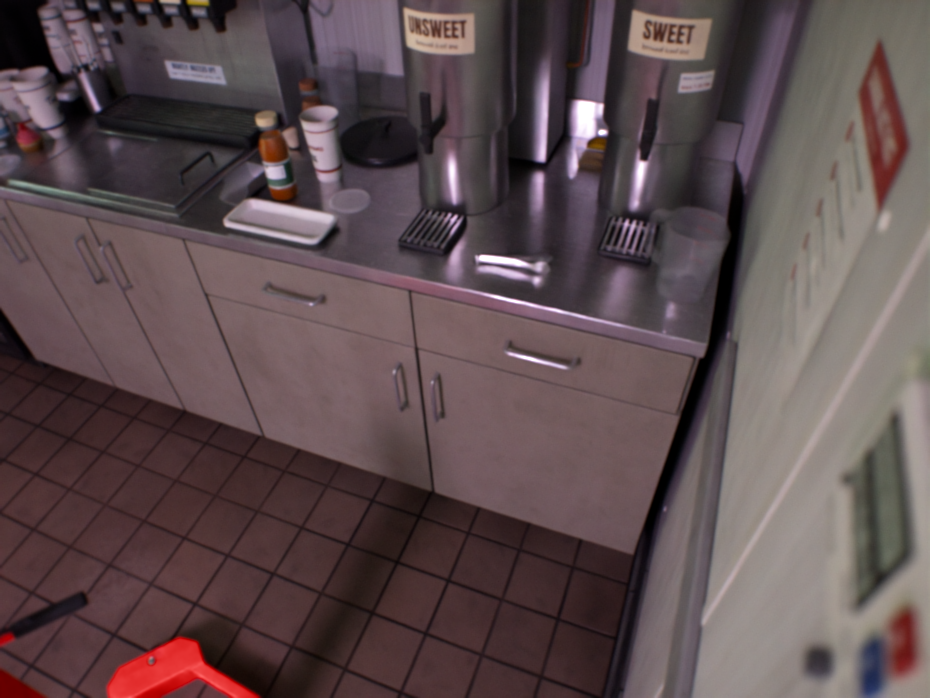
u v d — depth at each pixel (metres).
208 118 1.756
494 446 1.563
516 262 1.265
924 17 0.426
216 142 1.680
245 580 1.769
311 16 1.723
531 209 1.432
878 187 0.452
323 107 1.481
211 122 1.721
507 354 1.266
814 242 0.629
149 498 1.965
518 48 1.383
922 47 0.418
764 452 0.632
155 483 2.004
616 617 1.670
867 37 0.593
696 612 0.725
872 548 0.252
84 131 1.782
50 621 0.762
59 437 2.143
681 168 1.299
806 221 0.702
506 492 1.687
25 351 2.239
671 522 1.381
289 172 1.446
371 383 1.570
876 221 0.443
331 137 1.460
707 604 0.708
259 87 1.703
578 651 1.611
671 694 0.684
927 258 0.335
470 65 1.174
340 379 1.608
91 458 2.077
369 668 1.595
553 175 1.534
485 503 1.766
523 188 1.495
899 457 0.248
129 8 1.516
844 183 0.558
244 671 1.593
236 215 1.429
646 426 1.316
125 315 1.792
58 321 1.979
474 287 1.243
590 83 1.578
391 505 1.932
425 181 1.408
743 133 1.523
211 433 2.142
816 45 0.917
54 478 2.023
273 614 1.698
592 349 1.224
